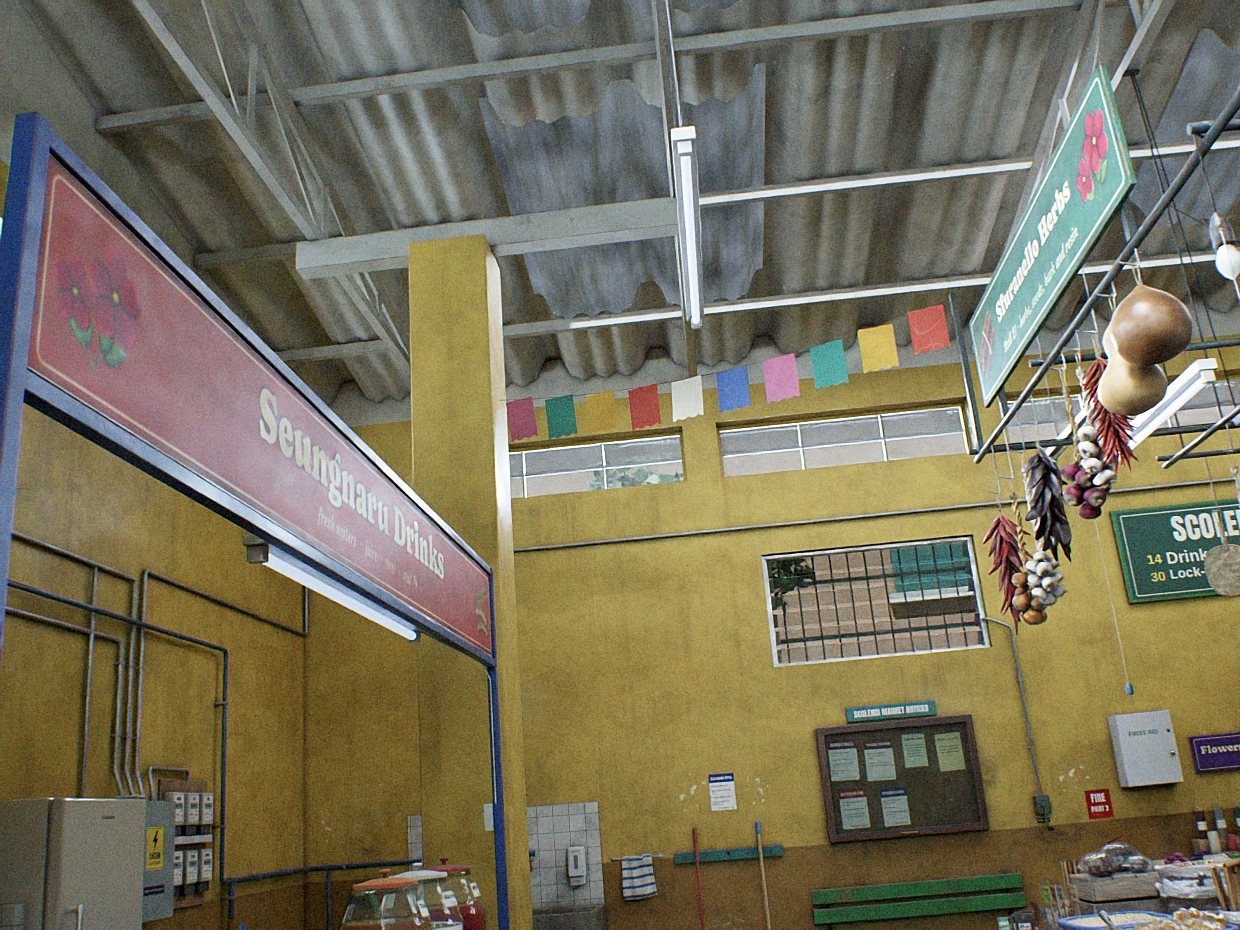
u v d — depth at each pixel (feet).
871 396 26.226
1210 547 24.324
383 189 20.769
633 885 23.253
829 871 23.226
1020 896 22.563
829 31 17.518
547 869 23.758
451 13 17.938
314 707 25.315
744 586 25.188
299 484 7.836
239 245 22.221
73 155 5.158
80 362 5.097
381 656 25.517
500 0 17.046
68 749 15.845
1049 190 10.455
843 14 17.624
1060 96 18.804
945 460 25.597
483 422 17.080
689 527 25.716
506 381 26.997
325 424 8.534
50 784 15.309
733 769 24.031
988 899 22.608
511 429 17.746
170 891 17.409
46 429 16.140
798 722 24.191
